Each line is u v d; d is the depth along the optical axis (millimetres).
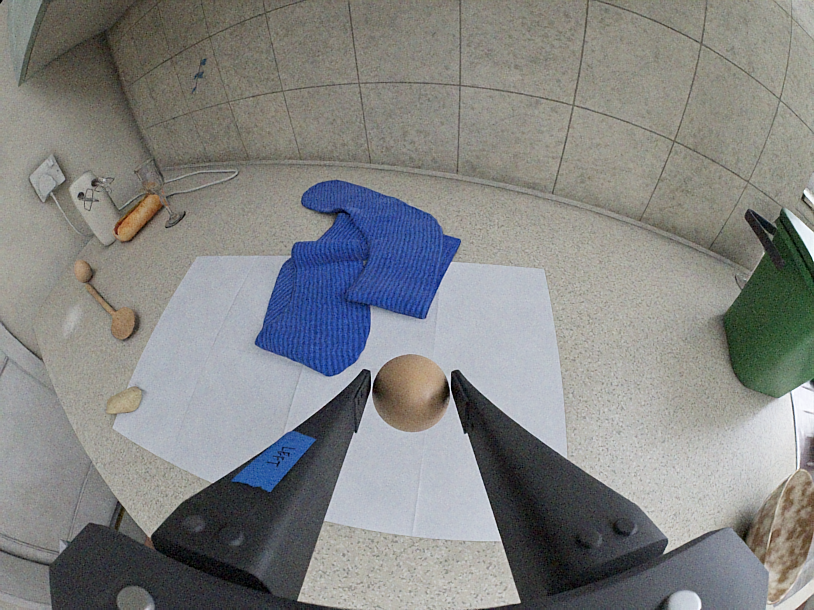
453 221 393
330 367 268
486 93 334
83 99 343
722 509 144
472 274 335
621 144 308
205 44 341
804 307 113
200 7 271
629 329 280
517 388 255
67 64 224
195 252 401
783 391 171
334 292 319
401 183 458
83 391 258
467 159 427
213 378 273
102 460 206
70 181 417
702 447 190
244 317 318
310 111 436
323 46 333
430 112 384
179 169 643
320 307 308
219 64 379
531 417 238
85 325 331
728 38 104
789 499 87
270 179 509
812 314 102
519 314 300
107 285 384
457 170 449
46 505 408
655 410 224
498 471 69
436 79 340
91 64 301
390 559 178
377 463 224
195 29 311
